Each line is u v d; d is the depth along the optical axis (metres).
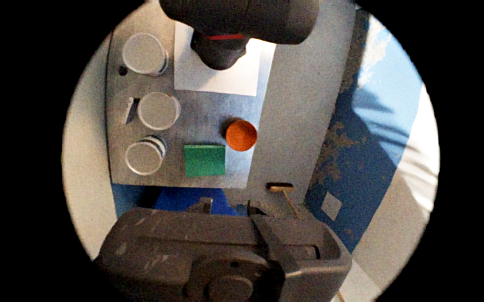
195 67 0.520
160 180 0.636
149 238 0.116
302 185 2.012
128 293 0.082
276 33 0.232
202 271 0.097
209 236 0.128
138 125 0.543
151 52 0.389
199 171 0.638
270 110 1.548
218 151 0.620
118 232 0.112
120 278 0.084
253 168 1.730
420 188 0.912
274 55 1.373
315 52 1.455
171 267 0.095
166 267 0.094
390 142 1.146
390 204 1.106
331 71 1.568
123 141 0.546
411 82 0.973
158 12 0.433
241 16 0.203
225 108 0.605
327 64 1.530
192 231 0.130
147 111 0.440
